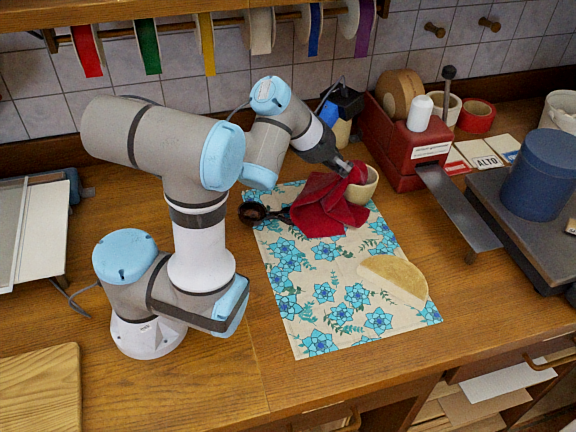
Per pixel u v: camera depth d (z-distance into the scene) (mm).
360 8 805
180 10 646
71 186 954
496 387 1033
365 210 966
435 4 1043
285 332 786
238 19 795
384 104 1070
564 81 1329
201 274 574
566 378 1575
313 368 741
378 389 756
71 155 1038
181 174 476
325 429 1373
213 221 529
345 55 1071
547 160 790
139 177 1052
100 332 776
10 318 789
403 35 1077
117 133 479
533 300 844
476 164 1111
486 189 943
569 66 1300
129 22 881
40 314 796
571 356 881
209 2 650
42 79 909
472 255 877
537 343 865
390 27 1053
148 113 480
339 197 934
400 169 992
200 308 598
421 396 954
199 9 653
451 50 1148
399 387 810
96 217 961
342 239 935
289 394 711
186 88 1015
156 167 483
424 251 920
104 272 614
